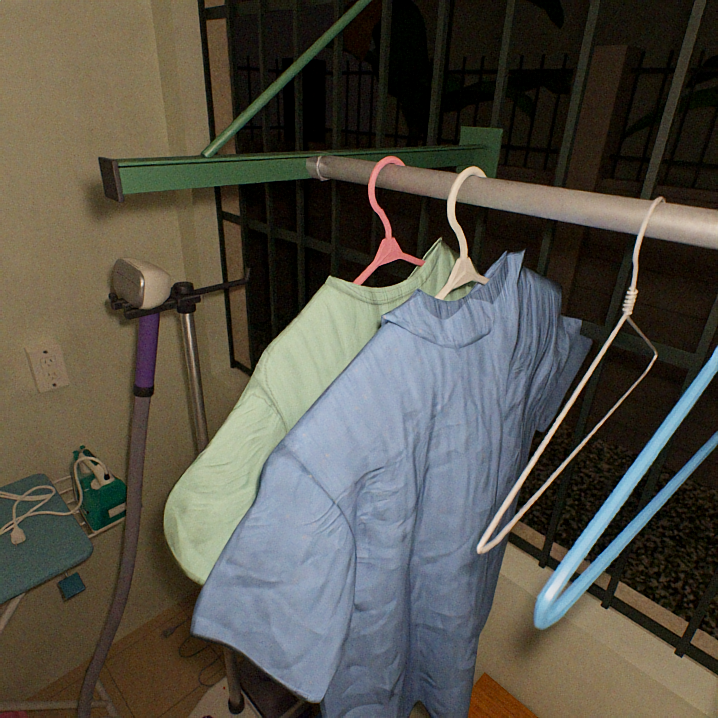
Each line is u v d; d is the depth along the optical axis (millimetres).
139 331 871
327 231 4725
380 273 4402
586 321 785
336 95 992
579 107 695
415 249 4048
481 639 1065
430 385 478
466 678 755
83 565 1646
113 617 1087
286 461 417
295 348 501
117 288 850
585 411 818
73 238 1291
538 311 623
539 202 412
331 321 518
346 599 479
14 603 1165
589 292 3167
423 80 3929
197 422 1017
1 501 1279
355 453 439
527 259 3395
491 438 569
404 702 789
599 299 3136
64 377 1355
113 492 1188
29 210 1204
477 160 816
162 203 1420
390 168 515
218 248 1481
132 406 1572
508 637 1005
